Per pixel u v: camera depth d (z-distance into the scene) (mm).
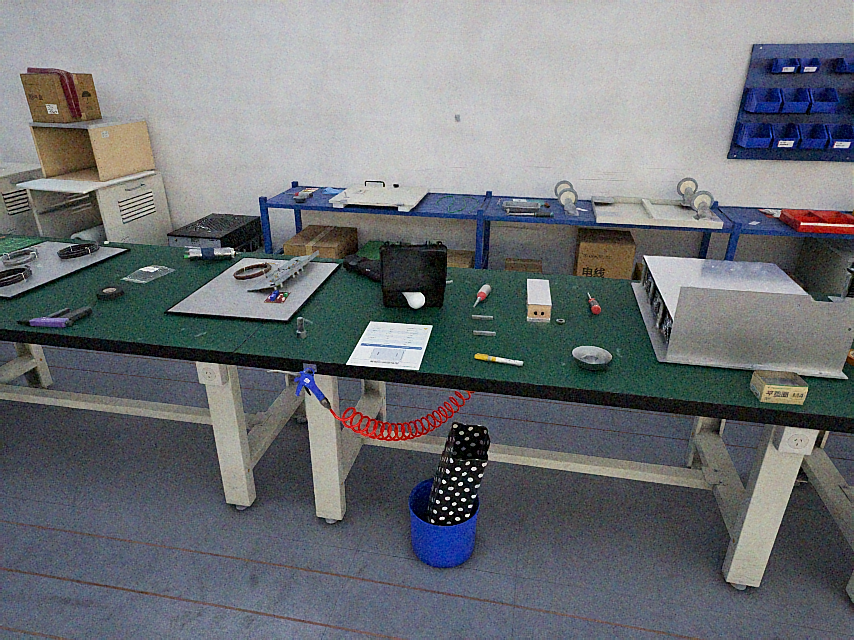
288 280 2227
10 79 4530
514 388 1571
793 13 3400
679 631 1782
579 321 1924
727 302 1575
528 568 1988
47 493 2318
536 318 1914
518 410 2871
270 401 2931
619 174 3943
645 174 3911
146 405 2533
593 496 2315
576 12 3601
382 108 4066
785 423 1461
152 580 1938
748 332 1598
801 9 3386
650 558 2035
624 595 1895
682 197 3775
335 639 1745
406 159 4182
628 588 1920
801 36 3438
